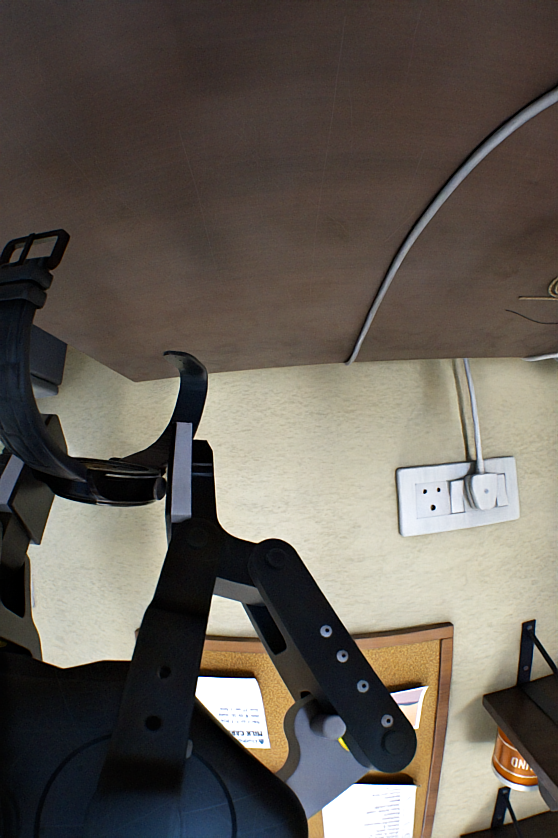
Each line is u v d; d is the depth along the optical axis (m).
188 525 0.069
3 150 0.073
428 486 0.367
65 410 0.434
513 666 0.313
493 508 0.353
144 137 0.088
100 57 0.054
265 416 0.406
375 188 0.123
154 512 0.394
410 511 0.363
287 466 0.393
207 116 0.084
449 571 0.351
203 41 0.056
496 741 0.254
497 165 0.099
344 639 0.057
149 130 0.085
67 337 0.240
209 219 0.139
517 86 0.063
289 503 0.384
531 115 0.069
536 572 0.337
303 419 0.402
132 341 0.267
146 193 0.116
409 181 0.117
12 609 0.053
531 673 0.306
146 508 0.396
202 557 0.064
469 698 0.310
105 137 0.083
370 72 0.068
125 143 0.088
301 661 0.053
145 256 0.160
